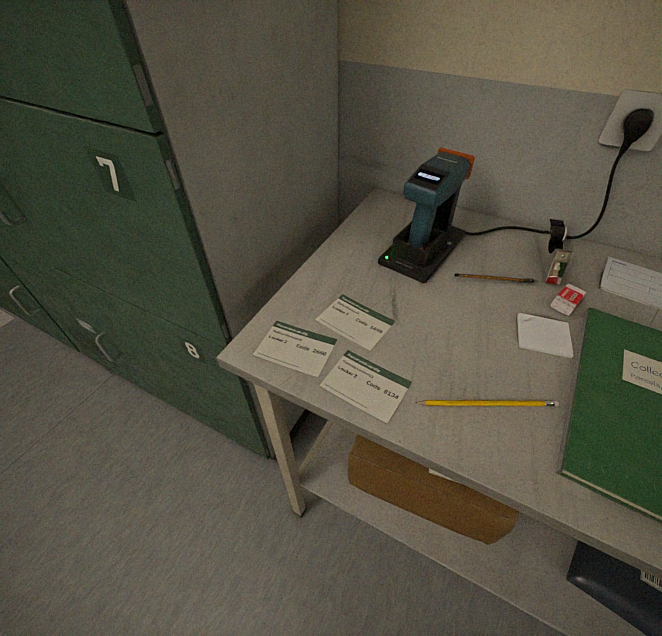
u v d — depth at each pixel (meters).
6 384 1.493
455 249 0.719
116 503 1.180
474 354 0.541
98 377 1.518
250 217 0.661
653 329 0.552
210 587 1.026
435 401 0.477
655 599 0.767
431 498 0.819
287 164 0.707
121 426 1.367
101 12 0.364
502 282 0.652
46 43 0.428
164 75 0.426
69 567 1.059
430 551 0.877
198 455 1.292
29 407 1.420
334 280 0.656
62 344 1.640
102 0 0.355
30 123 0.552
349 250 0.717
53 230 0.775
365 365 0.527
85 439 1.331
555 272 0.638
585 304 0.613
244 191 0.622
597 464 0.411
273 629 0.963
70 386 1.488
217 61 0.484
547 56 0.603
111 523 1.139
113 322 0.988
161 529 1.128
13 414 1.399
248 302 0.750
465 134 0.738
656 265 0.684
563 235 0.657
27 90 0.503
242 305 0.734
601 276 0.663
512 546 0.883
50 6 0.389
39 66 0.459
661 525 0.382
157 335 0.890
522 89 0.647
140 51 0.397
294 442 1.327
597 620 0.785
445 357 0.537
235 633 0.958
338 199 0.967
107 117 0.461
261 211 0.684
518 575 0.842
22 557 1.076
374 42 0.709
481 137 0.728
